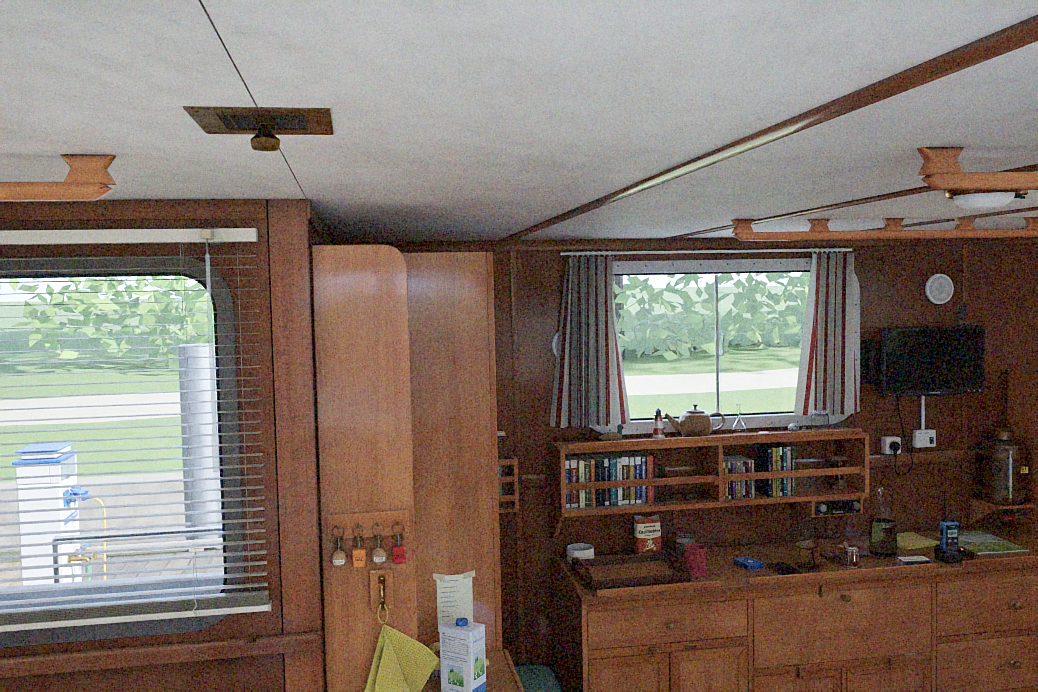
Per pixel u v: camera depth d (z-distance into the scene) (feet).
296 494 6.156
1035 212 8.654
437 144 4.013
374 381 6.405
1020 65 2.801
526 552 11.411
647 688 10.177
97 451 5.775
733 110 3.402
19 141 3.709
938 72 2.785
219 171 4.695
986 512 12.109
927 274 12.171
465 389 7.874
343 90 2.931
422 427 7.826
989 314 12.357
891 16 2.262
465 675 6.854
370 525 6.415
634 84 2.940
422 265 7.761
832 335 11.766
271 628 6.169
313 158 4.332
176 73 2.665
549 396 11.367
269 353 6.081
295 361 6.114
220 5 2.062
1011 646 10.929
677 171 4.952
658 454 11.646
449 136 3.819
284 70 2.659
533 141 3.992
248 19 2.169
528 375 11.308
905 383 11.866
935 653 10.760
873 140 4.174
